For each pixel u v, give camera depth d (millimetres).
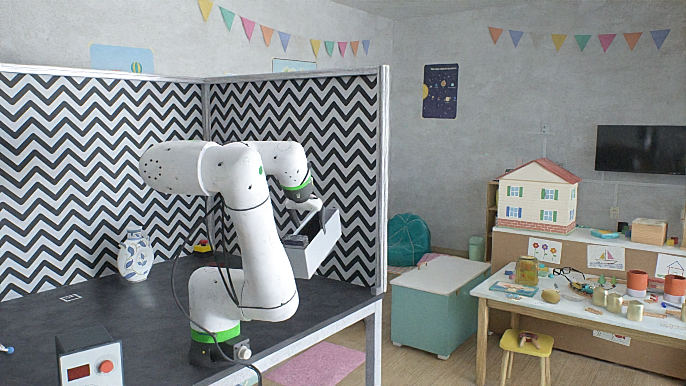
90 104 2081
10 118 1858
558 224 3398
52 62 3002
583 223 5061
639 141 4593
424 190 6034
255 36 4278
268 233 1232
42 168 1959
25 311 1793
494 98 5427
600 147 4782
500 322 3685
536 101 5183
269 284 1287
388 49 5984
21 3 2845
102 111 2122
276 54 4496
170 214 2422
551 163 3555
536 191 3455
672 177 4584
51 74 1928
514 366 3281
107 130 2146
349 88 1992
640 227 3169
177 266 2331
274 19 4440
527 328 3575
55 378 1335
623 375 3168
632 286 2868
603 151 4771
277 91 2227
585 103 4924
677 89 4486
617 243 3182
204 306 1380
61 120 1998
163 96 2338
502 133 5421
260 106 2301
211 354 1407
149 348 1508
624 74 4707
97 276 2168
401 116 6095
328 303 1872
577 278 3197
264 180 1176
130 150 2235
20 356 1457
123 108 2193
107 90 2131
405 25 5926
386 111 1893
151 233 2351
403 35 5956
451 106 5714
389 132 6162
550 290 2783
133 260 2060
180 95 2407
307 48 4823
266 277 1277
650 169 4569
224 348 1398
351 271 2091
